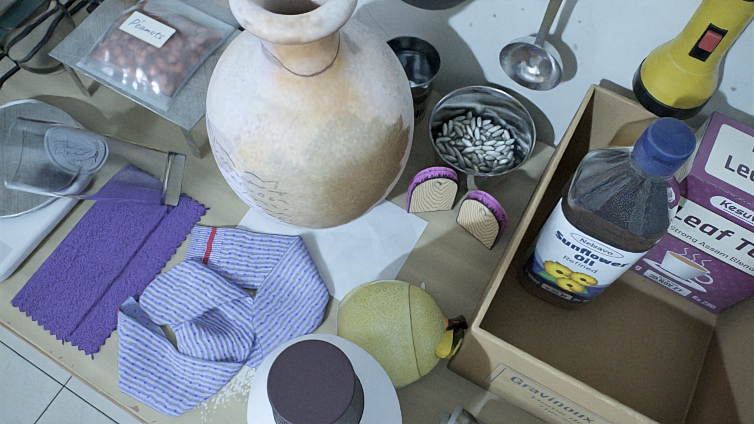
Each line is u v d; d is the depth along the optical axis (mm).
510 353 467
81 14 791
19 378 1357
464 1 587
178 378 584
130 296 617
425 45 669
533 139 651
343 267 645
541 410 551
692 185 495
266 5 451
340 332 534
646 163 410
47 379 1358
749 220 491
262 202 532
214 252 643
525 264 599
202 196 679
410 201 650
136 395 573
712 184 483
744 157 495
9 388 1346
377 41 521
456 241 664
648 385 595
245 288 631
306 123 475
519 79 614
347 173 500
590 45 587
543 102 687
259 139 482
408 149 556
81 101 730
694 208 515
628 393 591
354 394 290
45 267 632
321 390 290
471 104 698
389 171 535
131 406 578
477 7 624
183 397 571
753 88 530
